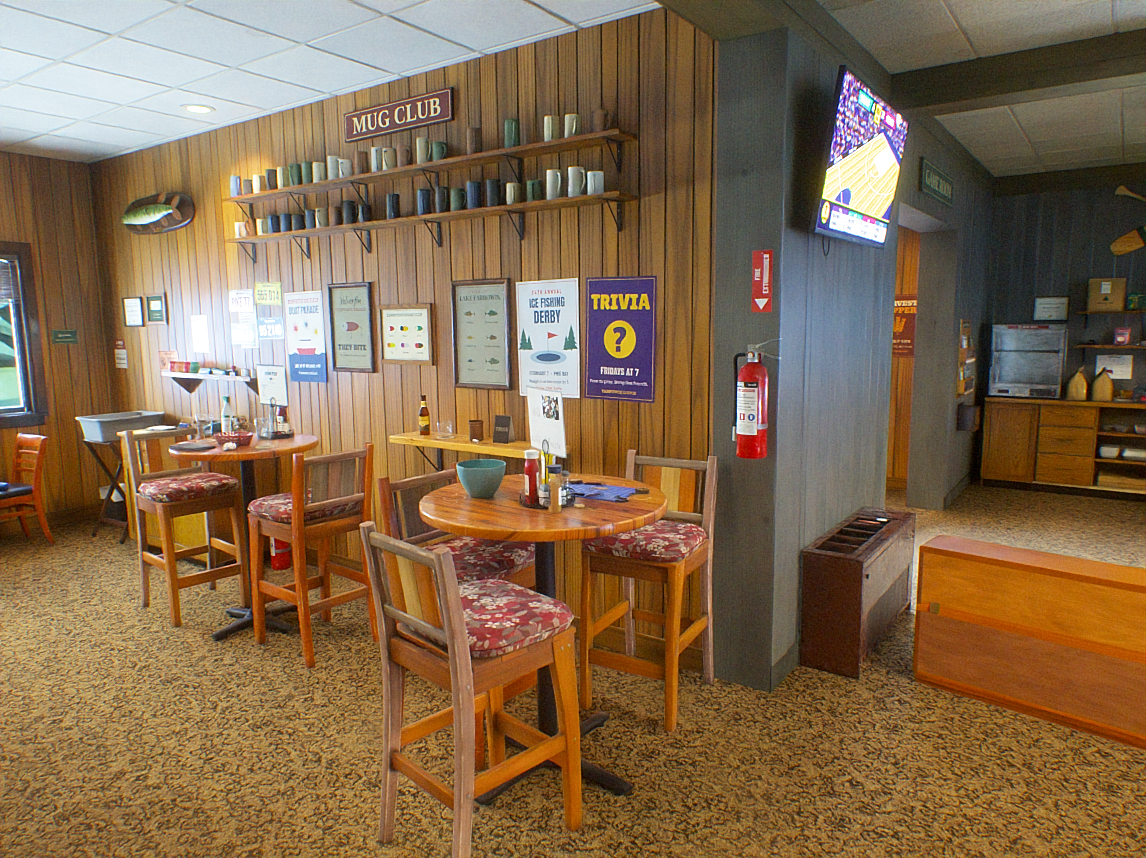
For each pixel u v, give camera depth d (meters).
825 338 3.833
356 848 2.528
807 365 3.646
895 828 2.597
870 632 3.797
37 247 6.383
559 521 2.520
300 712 3.414
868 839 2.543
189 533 5.419
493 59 4.017
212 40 3.793
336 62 4.137
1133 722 3.051
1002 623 3.338
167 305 6.186
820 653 3.750
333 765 3.003
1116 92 4.864
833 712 3.362
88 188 6.660
